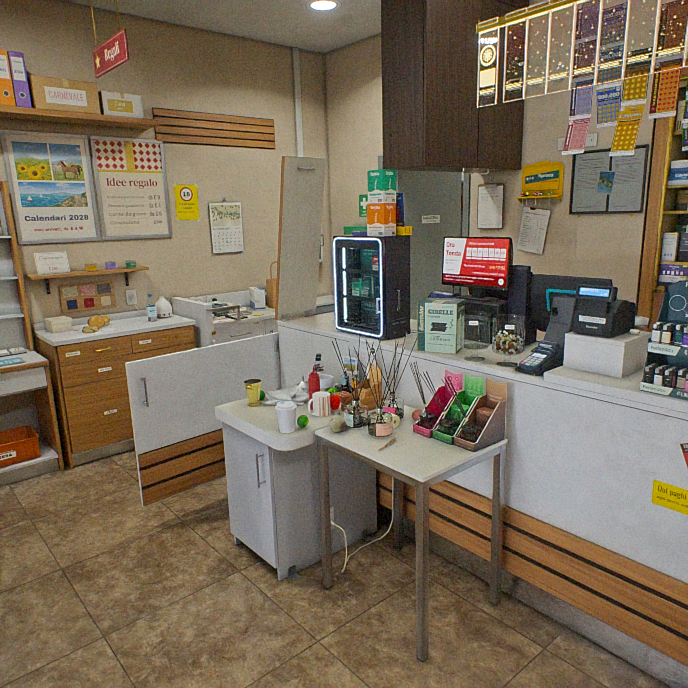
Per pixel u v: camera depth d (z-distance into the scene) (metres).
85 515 3.313
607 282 2.373
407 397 2.770
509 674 2.108
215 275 4.947
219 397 3.343
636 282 3.532
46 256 3.989
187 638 2.330
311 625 2.379
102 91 3.942
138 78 4.290
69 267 4.180
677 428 1.846
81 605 2.549
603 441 2.043
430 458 2.145
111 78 4.169
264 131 5.021
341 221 5.534
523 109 3.895
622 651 2.160
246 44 4.806
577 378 2.090
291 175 3.267
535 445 2.262
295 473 2.626
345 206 5.453
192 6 4.045
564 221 3.816
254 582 2.664
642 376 2.093
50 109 3.731
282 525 2.624
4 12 3.706
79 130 4.085
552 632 2.308
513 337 2.429
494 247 2.716
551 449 2.210
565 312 2.490
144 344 4.100
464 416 2.222
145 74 4.318
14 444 3.727
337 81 5.248
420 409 2.501
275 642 2.292
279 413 2.407
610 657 2.178
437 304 2.604
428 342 2.664
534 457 2.275
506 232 4.165
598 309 2.118
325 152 5.502
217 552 2.909
